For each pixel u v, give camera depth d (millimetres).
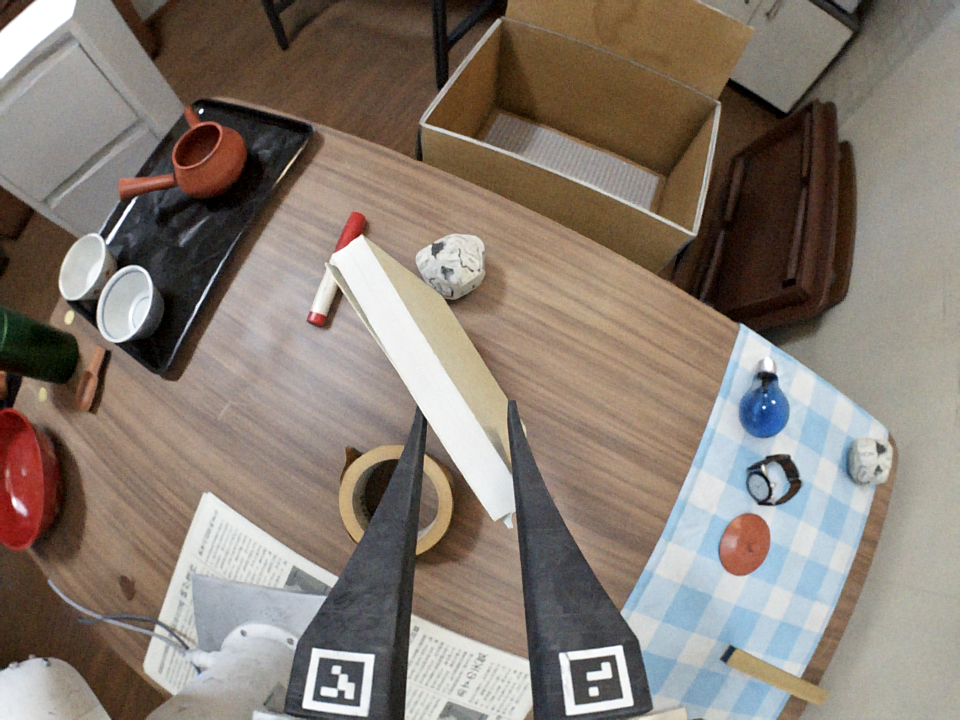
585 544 399
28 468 369
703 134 620
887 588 355
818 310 723
